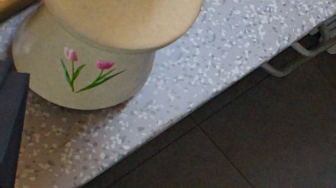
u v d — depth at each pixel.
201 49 0.452
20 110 0.071
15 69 0.401
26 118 0.396
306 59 1.067
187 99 0.438
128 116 0.419
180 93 0.437
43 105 0.401
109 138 0.411
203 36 0.456
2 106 0.067
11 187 0.079
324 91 1.542
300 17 0.491
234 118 1.433
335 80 1.562
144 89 0.428
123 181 1.303
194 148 1.378
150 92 0.429
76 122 0.406
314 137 1.497
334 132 1.521
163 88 0.434
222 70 0.454
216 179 1.378
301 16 0.492
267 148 1.443
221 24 0.464
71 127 0.404
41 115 0.399
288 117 1.485
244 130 1.434
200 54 0.451
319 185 1.468
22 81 0.077
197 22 0.457
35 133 0.395
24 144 0.391
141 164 1.326
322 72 1.554
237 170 1.402
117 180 1.299
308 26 0.492
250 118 1.448
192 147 1.377
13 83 0.076
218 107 1.425
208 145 1.392
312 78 1.539
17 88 0.074
